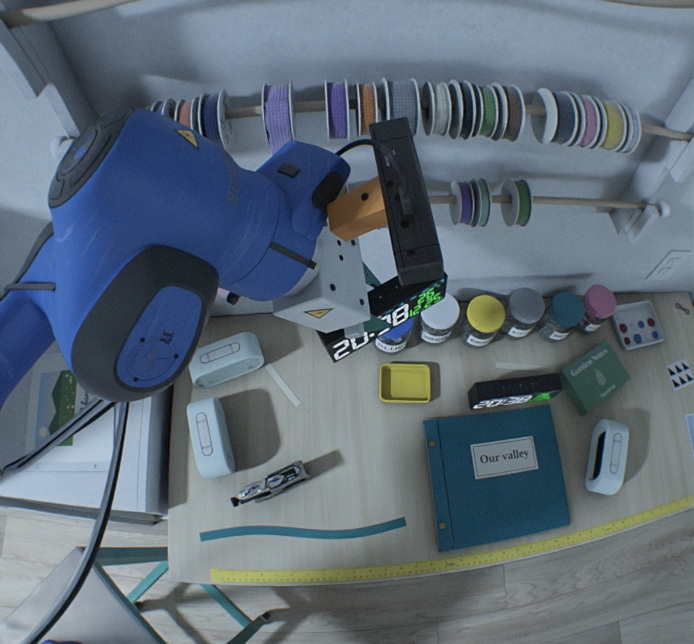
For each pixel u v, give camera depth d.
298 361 0.812
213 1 0.303
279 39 0.351
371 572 0.647
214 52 0.354
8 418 0.700
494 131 0.379
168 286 0.234
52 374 0.741
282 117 0.359
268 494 0.678
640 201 0.515
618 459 0.653
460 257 0.727
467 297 0.856
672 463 0.702
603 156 0.493
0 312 0.270
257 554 0.660
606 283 0.834
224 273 0.284
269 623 1.325
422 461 0.729
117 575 1.373
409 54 0.374
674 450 0.714
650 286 0.855
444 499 0.688
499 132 0.385
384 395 0.780
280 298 0.368
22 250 0.595
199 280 0.250
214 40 0.342
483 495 0.690
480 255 0.724
